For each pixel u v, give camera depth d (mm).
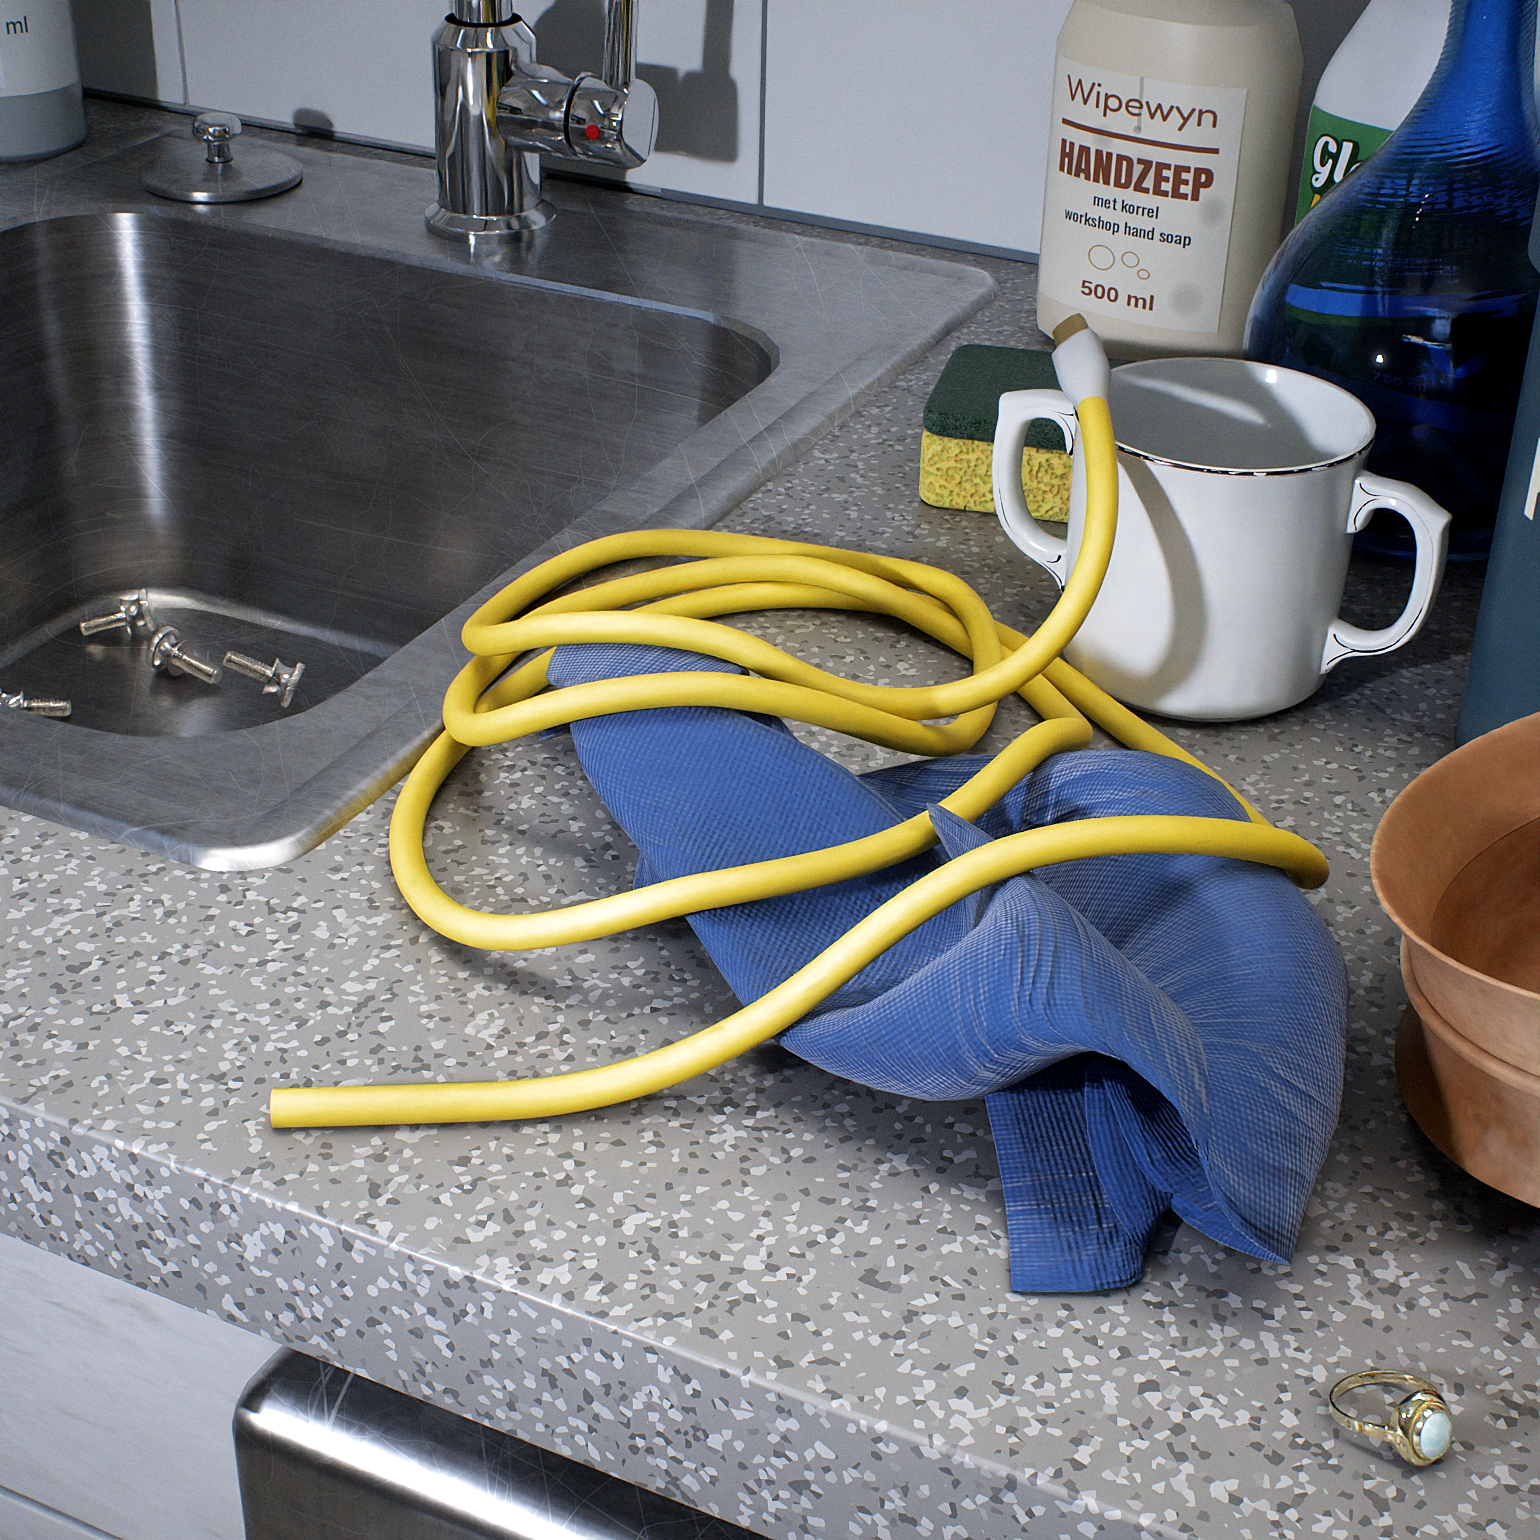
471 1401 484
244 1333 576
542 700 567
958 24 947
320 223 991
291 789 612
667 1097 513
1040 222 969
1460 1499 423
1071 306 877
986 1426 435
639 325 926
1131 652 648
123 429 1046
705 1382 450
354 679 1020
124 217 1009
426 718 641
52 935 559
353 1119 499
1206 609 633
